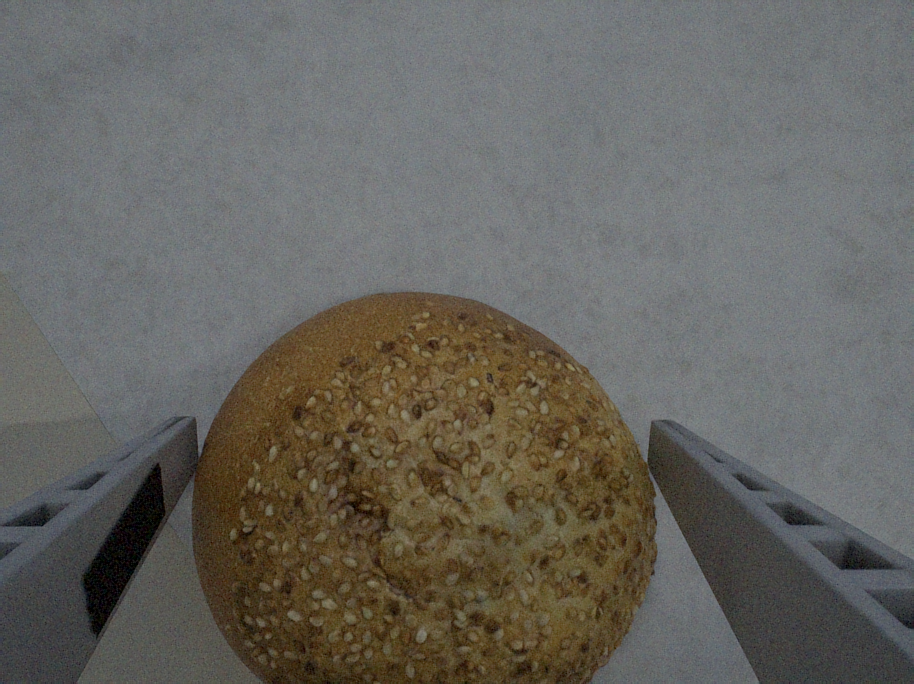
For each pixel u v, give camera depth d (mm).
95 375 137
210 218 139
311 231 140
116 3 141
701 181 145
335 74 142
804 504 92
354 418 106
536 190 143
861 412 144
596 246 143
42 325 137
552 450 108
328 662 105
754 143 146
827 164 147
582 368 124
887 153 147
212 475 114
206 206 140
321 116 142
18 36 140
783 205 146
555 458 107
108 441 136
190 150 140
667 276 144
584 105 145
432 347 111
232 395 120
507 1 145
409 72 143
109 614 91
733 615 94
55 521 83
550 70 145
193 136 140
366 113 142
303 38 142
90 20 140
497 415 107
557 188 143
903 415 145
